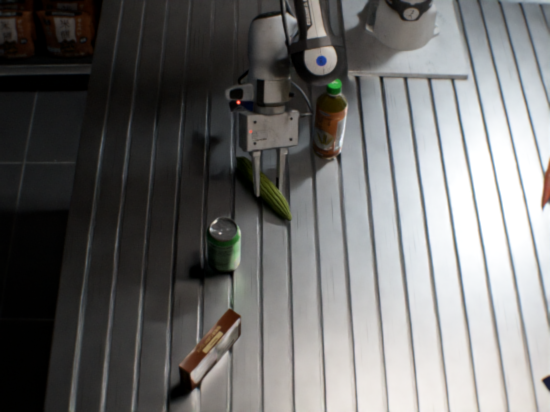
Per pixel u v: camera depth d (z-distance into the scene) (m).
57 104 3.356
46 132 3.274
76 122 3.306
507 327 1.824
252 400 1.715
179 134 2.100
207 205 1.983
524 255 1.931
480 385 1.745
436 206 2.001
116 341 1.779
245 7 2.366
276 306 1.840
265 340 1.793
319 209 1.986
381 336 1.819
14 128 3.281
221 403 1.709
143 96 2.167
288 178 2.047
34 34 3.300
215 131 2.108
